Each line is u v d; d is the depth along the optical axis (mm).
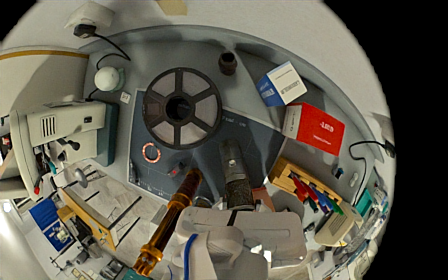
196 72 235
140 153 441
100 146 434
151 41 280
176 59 287
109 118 374
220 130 326
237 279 77
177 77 252
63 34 142
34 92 221
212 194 405
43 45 138
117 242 1484
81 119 297
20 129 121
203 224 175
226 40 200
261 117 276
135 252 2878
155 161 421
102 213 2613
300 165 272
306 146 249
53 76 269
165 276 436
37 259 2141
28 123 143
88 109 306
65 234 3120
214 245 87
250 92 263
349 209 154
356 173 158
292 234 113
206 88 245
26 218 2814
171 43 269
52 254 2896
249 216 169
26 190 167
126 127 422
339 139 141
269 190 333
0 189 84
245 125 299
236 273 83
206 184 399
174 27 195
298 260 84
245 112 287
